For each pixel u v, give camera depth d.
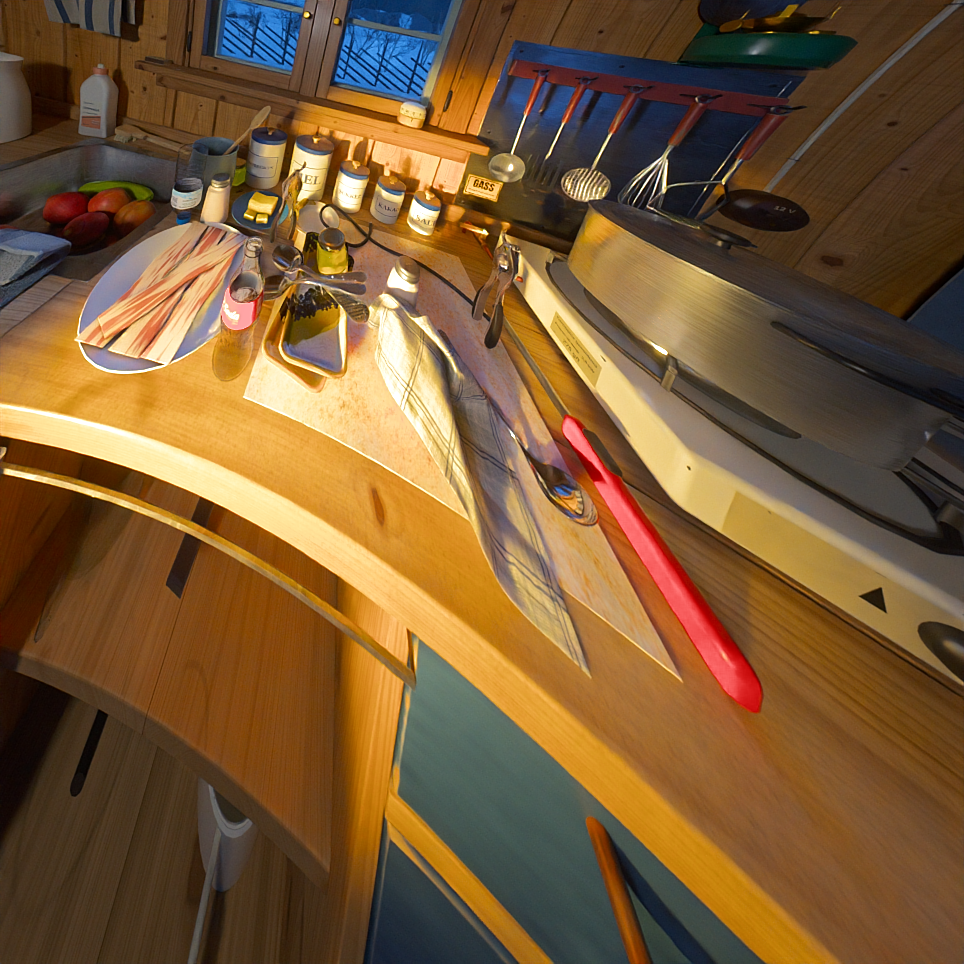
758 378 0.395
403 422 0.355
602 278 0.479
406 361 0.349
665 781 0.270
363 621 0.399
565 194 0.736
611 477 0.359
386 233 0.663
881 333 0.376
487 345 0.462
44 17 0.882
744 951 0.308
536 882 0.335
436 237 0.698
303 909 0.497
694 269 0.408
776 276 0.418
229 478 0.298
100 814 0.599
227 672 0.464
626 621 0.309
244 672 0.466
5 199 0.660
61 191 0.764
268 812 0.429
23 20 0.894
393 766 0.355
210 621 0.482
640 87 0.627
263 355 0.378
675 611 0.321
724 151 0.674
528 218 0.762
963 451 0.502
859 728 0.325
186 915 0.575
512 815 0.331
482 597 0.288
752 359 0.394
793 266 0.707
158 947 0.566
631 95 0.634
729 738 0.293
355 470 0.316
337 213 0.700
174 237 0.512
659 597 0.328
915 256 0.678
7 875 0.579
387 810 0.357
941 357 0.371
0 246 0.440
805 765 0.300
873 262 0.688
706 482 0.363
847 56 0.630
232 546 0.322
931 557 0.374
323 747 0.451
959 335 0.668
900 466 0.393
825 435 0.388
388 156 0.796
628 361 0.439
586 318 0.477
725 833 0.268
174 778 0.615
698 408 0.408
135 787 0.609
